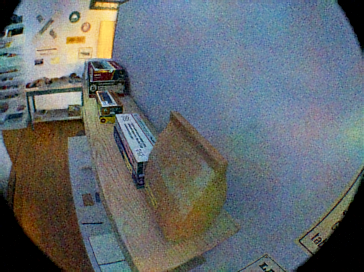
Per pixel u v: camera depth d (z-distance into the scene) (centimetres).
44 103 297.1
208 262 47.4
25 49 223.9
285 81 26.4
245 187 35.4
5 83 219.0
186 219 24.5
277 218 27.4
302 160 24.0
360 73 13.6
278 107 28.2
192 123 51.0
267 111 30.3
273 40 27.0
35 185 162.4
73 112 304.6
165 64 61.6
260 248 29.8
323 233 17.0
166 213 28.2
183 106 54.2
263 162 31.5
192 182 24.8
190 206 23.6
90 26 285.3
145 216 35.4
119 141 52.8
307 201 22.1
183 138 29.7
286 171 26.8
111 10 290.9
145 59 76.9
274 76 28.2
